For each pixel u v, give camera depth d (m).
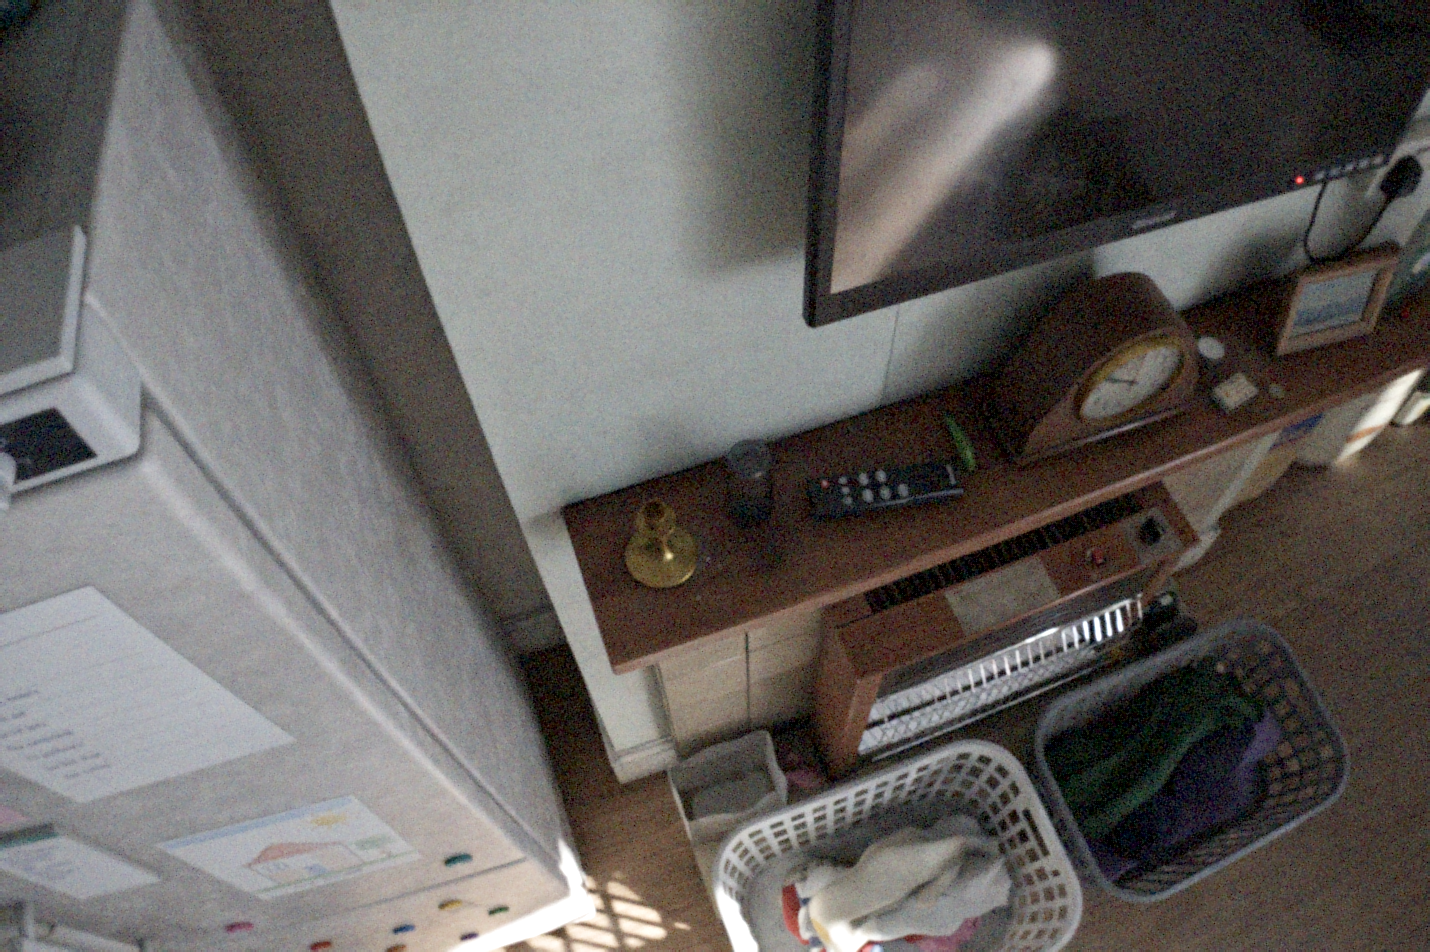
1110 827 1.752
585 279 0.860
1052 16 0.679
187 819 0.817
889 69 0.670
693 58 0.719
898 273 0.854
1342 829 1.856
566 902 1.589
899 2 0.627
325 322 1.052
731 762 2.009
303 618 0.647
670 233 0.853
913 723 1.859
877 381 1.153
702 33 0.705
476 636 1.512
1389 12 0.798
